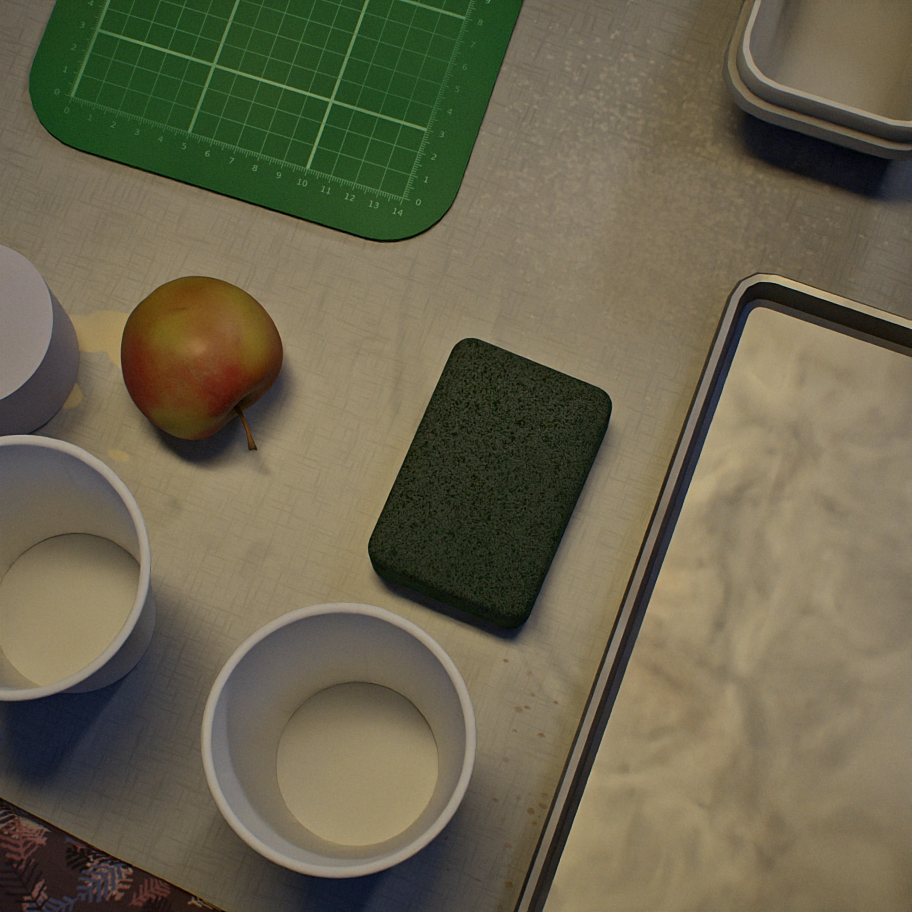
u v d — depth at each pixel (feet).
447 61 3.076
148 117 3.064
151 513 2.959
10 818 2.848
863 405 2.968
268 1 3.097
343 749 2.860
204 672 2.914
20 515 2.809
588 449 2.862
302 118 3.061
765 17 2.935
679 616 2.912
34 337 2.814
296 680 2.763
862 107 3.054
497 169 3.053
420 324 3.008
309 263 3.028
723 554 2.929
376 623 2.549
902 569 2.921
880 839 2.849
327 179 3.042
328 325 3.010
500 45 3.079
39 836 2.844
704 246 3.026
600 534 2.945
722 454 2.957
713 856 2.847
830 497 2.943
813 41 3.075
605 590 2.929
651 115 3.066
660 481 2.959
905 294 3.008
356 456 2.971
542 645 2.915
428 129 3.055
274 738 2.834
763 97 2.882
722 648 2.903
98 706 2.906
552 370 2.885
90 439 2.981
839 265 3.018
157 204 3.048
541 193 3.045
